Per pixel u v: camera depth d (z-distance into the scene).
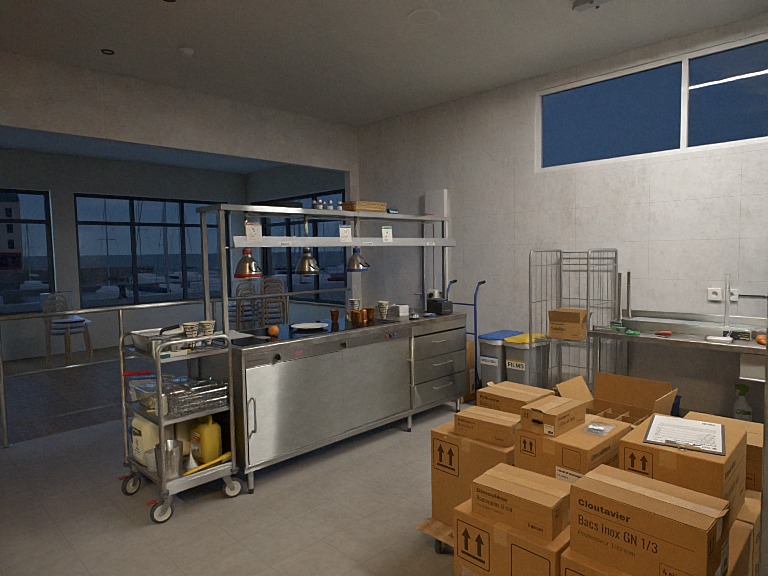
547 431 1.928
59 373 6.427
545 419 1.931
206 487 3.191
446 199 5.393
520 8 3.305
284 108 5.473
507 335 4.538
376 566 2.356
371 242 3.781
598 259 3.919
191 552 2.494
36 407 4.975
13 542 2.611
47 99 4.007
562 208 4.512
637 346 4.136
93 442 4.004
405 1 3.185
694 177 3.778
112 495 3.107
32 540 2.626
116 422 4.479
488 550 1.699
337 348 3.476
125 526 2.746
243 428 3.000
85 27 3.463
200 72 4.353
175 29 3.519
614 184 4.185
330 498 3.018
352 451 3.727
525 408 1.994
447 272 5.449
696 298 3.817
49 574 2.341
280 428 3.175
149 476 2.864
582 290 4.429
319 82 4.662
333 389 3.467
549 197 4.591
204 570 2.350
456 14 3.372
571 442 1.859
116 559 2.448
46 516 2.868
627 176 4.110
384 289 6.153
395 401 3.942
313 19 3.407
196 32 3.572
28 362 7.145
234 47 3.842
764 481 1.320
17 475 3.419
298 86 4.763
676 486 1.502
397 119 5.834
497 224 4.989
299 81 4.626
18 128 3.918
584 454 1.796
